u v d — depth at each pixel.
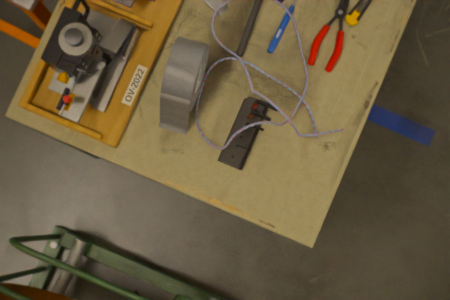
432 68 2.062
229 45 1.234
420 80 2.059
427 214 2.022
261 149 1.217
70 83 1.200
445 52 2.066
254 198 1.209
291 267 2.009
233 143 1.183
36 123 1.222
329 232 2.018
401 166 2.035
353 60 1.231
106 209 2.026
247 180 1.212
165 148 1.217
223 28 1.237
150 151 1.217
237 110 1.223
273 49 1.223
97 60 1.143
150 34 1.218
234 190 1.210
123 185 2.032
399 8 1.239
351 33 1.235
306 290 2.003
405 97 2.054
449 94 2.055
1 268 2.011
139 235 2.019
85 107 1.157
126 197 2.029
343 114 1.222
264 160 1.215
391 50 1.232
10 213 2.025
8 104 2.055
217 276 2.008
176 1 1.223
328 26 1.225
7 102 2.055
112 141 1.201
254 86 1.227
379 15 1.238
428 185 2.030
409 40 2.070
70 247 1.937
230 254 2.013
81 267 2.011
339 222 2.021
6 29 1.868
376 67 1.230
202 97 1.225
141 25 1.219
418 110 2.050
